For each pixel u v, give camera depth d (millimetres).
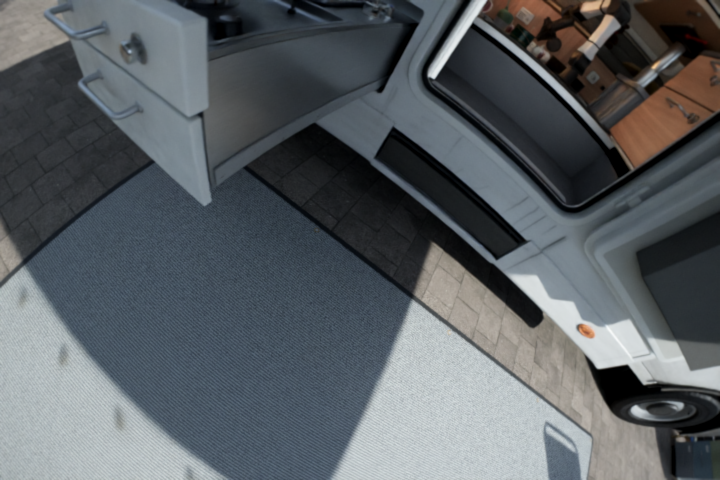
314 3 352
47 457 374
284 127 410
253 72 259
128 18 149
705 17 406
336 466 680
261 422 673
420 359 952
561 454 964
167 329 687
